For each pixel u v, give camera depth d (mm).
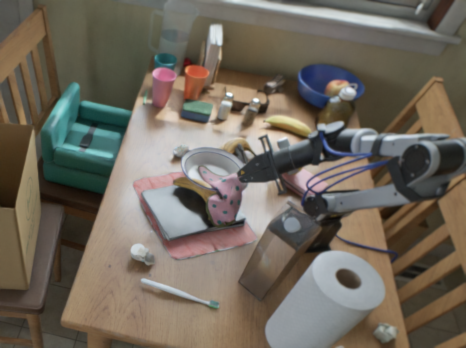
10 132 1212
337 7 1438
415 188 739
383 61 1476
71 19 1614
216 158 1193
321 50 1495
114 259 1016
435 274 1032
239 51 1562
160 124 1357
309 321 772
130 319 920
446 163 692
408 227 1177
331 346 831
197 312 941
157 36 1589
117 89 1797
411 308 1889
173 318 928
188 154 1169
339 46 1472
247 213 1138
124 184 1177
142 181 1185
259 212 1143
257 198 1176
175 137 1321
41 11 1435
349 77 1488
